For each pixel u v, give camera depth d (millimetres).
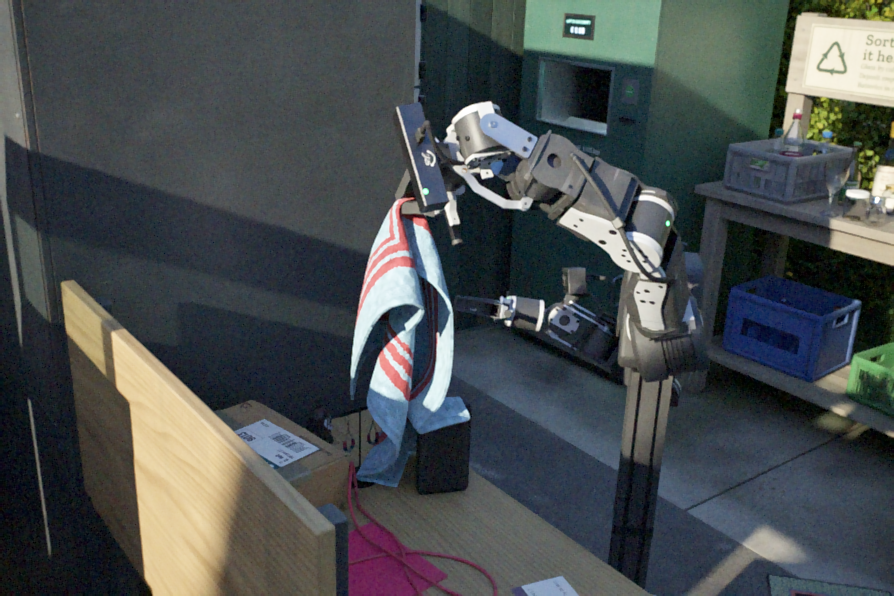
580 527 2857
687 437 3436
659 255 1034
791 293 3771
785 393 3827
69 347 1242
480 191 1051
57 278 1243
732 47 3581
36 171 1186
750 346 3641
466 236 4188
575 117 3970
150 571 1115
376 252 1207
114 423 1124
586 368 3997
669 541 2803
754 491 3093
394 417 1236
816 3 4182
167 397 938
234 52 1298
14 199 1285
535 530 1272
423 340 1345
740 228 3976
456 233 1117
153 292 1332
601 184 1034
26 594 1873
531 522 1290
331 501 1272
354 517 1255
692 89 3512
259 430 1327
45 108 1170
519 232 4116
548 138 1024
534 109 3892
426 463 1324
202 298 1382
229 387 1456
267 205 1401
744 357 3672
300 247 1459
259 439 1302
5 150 1275
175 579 1034
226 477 840
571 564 1202
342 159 1457
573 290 1628
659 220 1044
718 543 2802
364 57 1427
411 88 1496
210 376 1430
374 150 1488
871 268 4351
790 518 2946
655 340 1182
